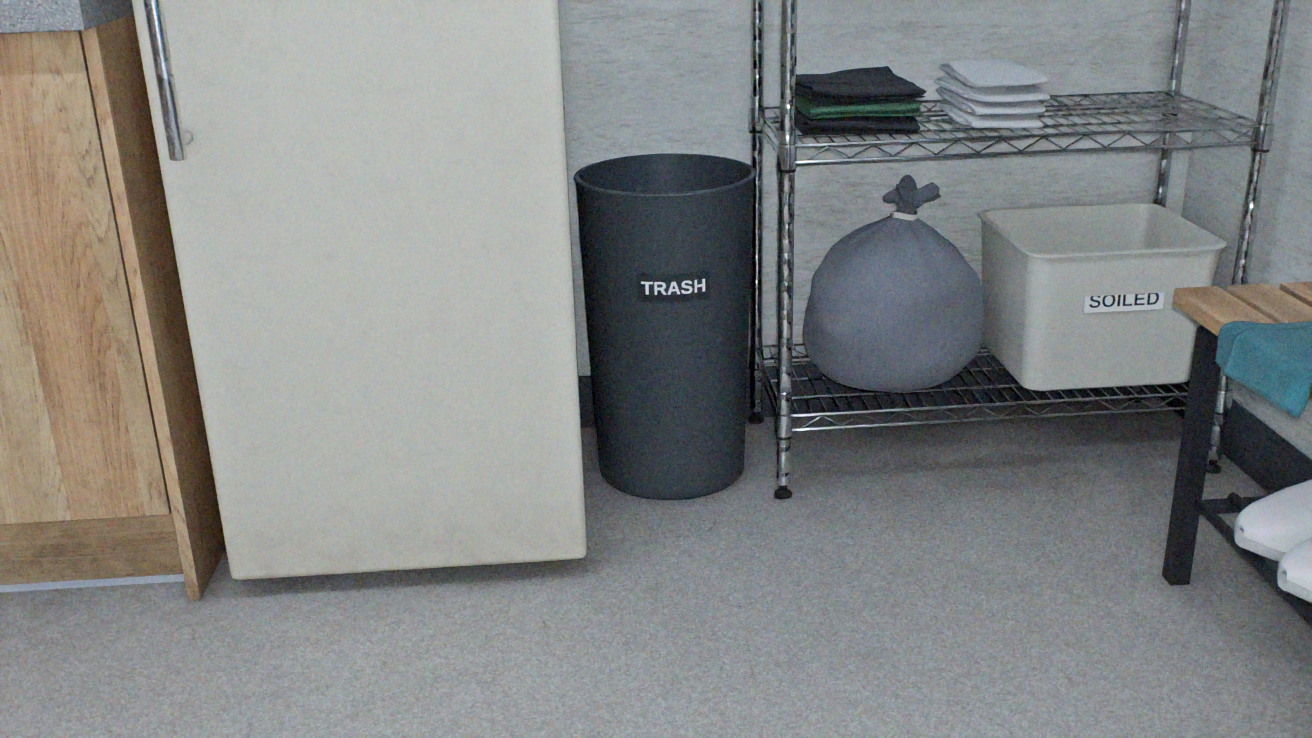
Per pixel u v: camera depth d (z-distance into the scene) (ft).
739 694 5.604
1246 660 5.740
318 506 6.236
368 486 6.217
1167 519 6.975
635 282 6.828
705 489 7.348
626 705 5.552
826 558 6.680
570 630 6.111
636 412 7.150
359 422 6.090
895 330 7.133
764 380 7.863
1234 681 5.598
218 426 6.043
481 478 6.248
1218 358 5.600
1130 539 6.782
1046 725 5.348
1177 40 7.612
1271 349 5.245
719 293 6.921
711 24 7.462
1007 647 5.884
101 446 6.105
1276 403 5.073
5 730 5.502
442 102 5.567
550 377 6.080
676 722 5.432
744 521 7.080
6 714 5.608
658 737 5.342
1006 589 6.350
